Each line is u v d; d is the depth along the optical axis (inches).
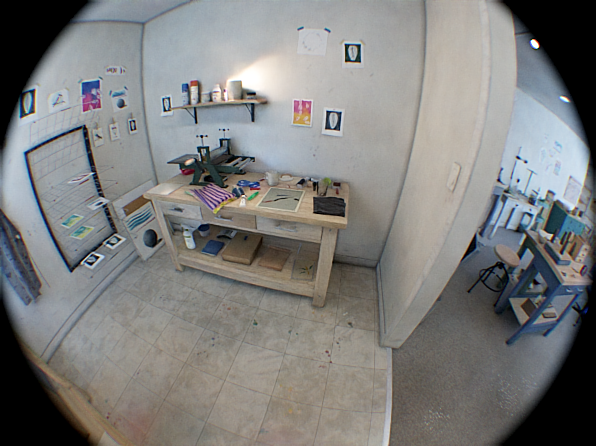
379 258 75.54
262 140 63.00
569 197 71.40
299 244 76.29
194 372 41.99
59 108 29.44
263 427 32.55
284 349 50.34
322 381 42.90
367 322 57.64
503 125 18.73
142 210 73.86
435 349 47.42
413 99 46.34
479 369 38.02
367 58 43.85
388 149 55.46
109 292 57.89
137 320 51.49
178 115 63.93
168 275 69.46
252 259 67.83
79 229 41.89
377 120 52.12
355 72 46.72
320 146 60.00
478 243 56.66
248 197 52.75
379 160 57.80
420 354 46.91
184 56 51.84
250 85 54.49
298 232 49.70
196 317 56.36
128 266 70.50
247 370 44.56
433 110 37.75
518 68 40.75
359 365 46.21
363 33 40.20
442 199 33.32
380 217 67.05
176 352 45.75
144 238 74.51
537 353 32.20
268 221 50.10
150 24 44.74
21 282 20.76
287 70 50.26
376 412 34.95
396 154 55.55
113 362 37.50
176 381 38.82
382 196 63.22
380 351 49.25
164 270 71.34
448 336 50.33
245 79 53.73
